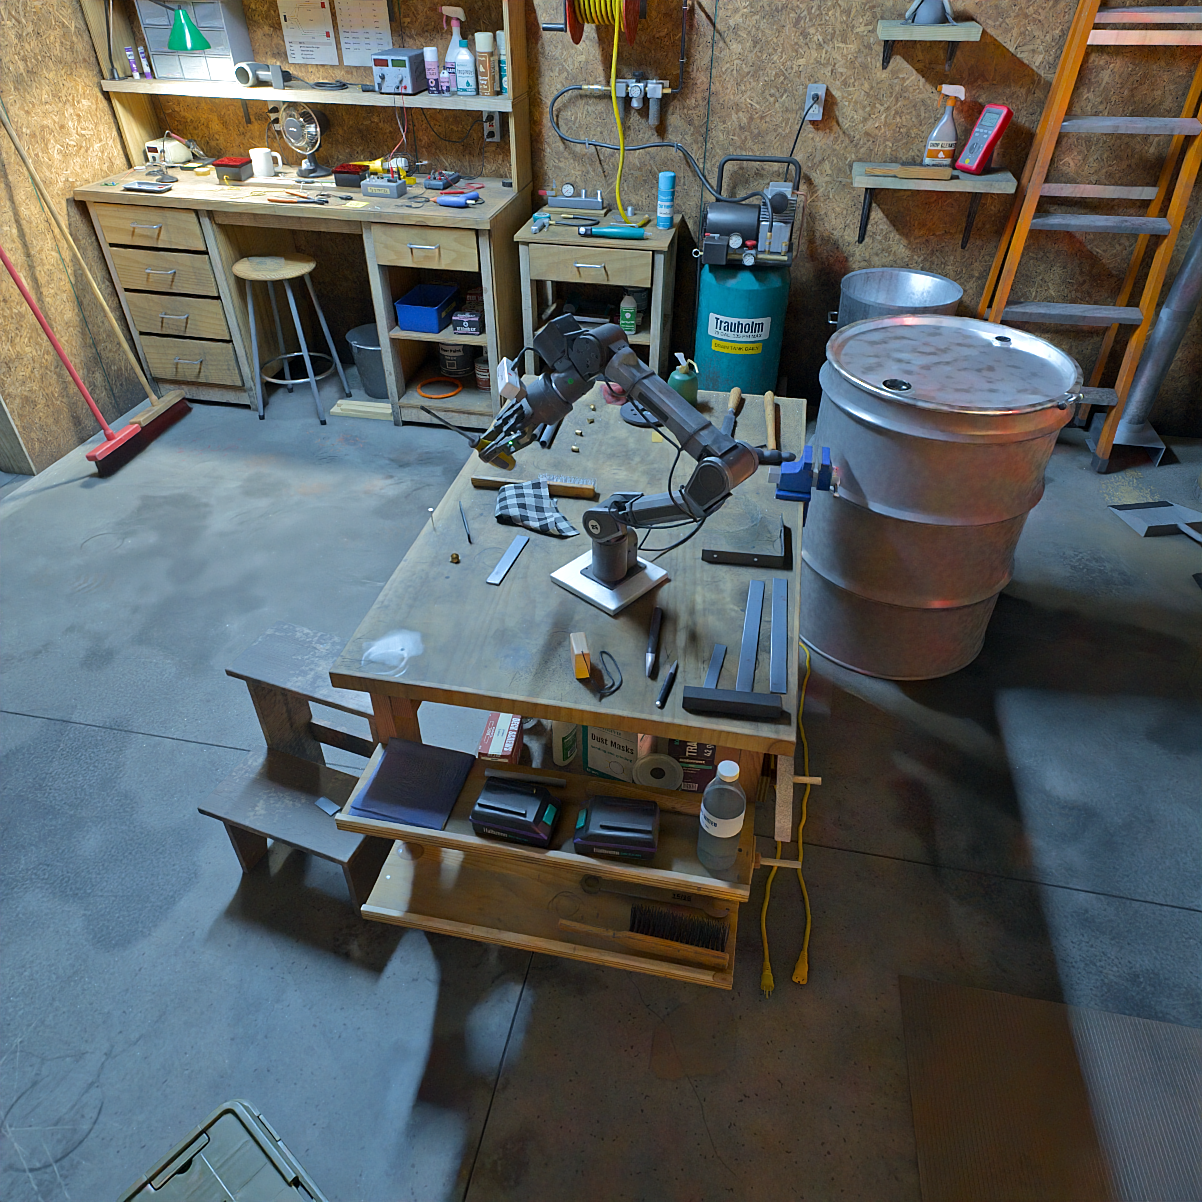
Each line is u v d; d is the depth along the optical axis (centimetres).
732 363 347.5
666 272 354.8
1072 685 253.9
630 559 158.6
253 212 333.1
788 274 336.6
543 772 149.4
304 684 180.9
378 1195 152.2
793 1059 170.3
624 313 352.1
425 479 345.9
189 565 298.9
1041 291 352.0
